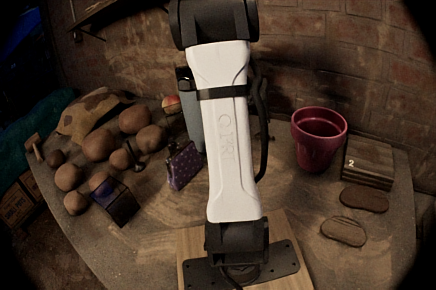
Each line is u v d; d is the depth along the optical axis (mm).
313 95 609
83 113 789
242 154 214
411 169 495
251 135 653
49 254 1068
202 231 393
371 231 319
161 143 639
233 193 223
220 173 220
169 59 845
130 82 1090
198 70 198
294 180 481
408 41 325
